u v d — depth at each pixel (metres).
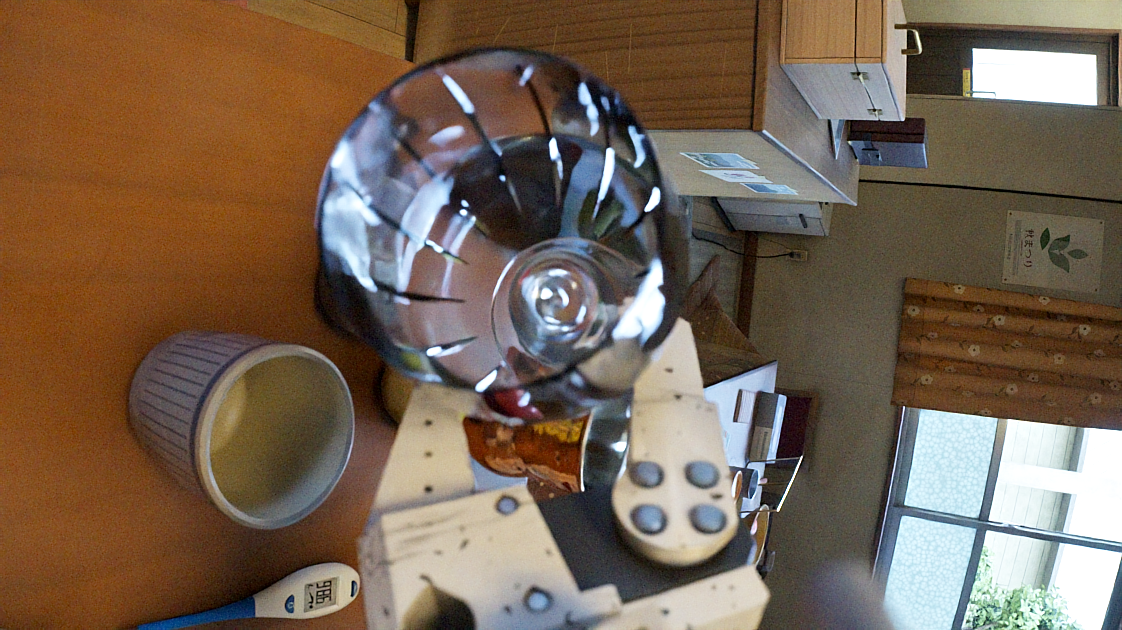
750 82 0.862
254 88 0.287
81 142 0.224
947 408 2.553
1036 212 2.403
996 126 2.486
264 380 0.280
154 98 0.247
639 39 0.946
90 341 0.237
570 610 0.103
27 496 0.217
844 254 2.858
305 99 0.312
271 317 0.313
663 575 0.112
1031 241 2.420
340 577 0.345
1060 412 2.327
